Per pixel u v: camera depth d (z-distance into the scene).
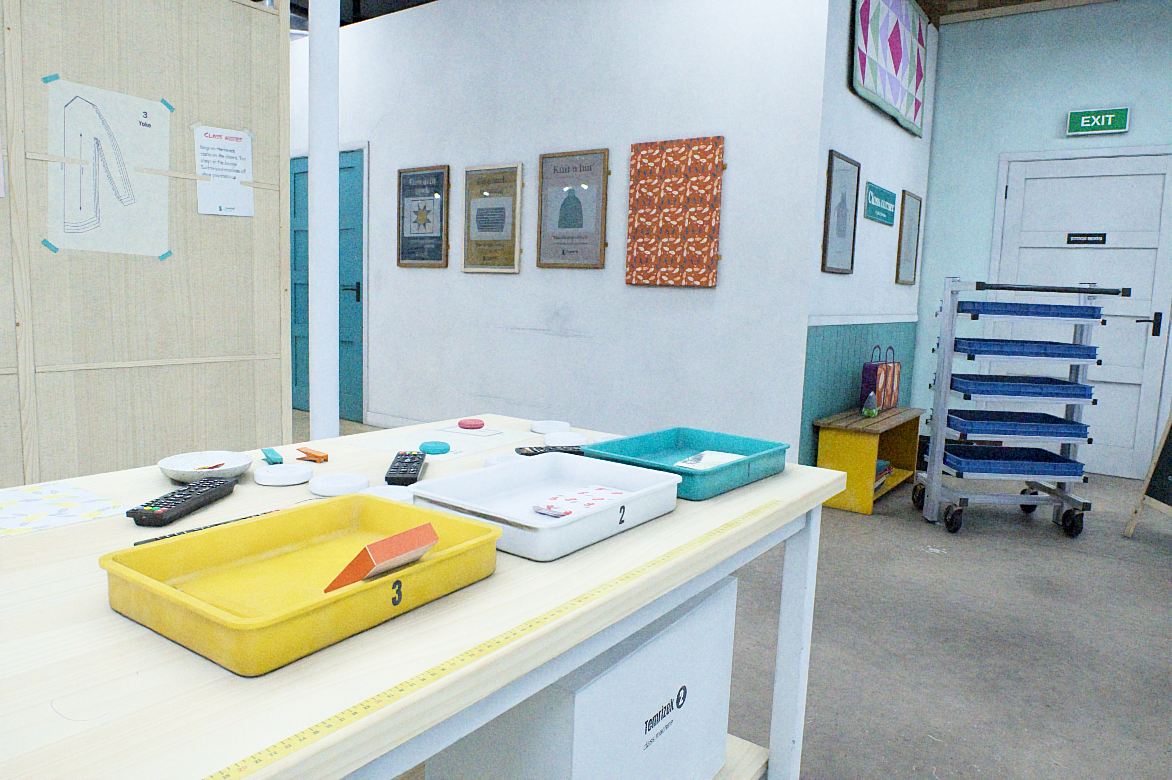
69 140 2.317
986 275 5.367
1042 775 1.783
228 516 0.923
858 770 1.790
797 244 3.870
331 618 0.598
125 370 2.523
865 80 4.137
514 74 4.842
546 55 4.684
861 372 4.664
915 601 2.822
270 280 2.911
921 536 3.610
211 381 2.765
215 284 2.740
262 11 2.768
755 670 2.264
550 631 0.652
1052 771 1.799
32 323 2.291
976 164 5.345
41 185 2.271
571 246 4.675
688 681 1.156
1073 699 2.137
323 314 2.933
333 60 2.837
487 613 0.678
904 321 5.341
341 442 1.373
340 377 6.142
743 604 2.749
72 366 2.391
